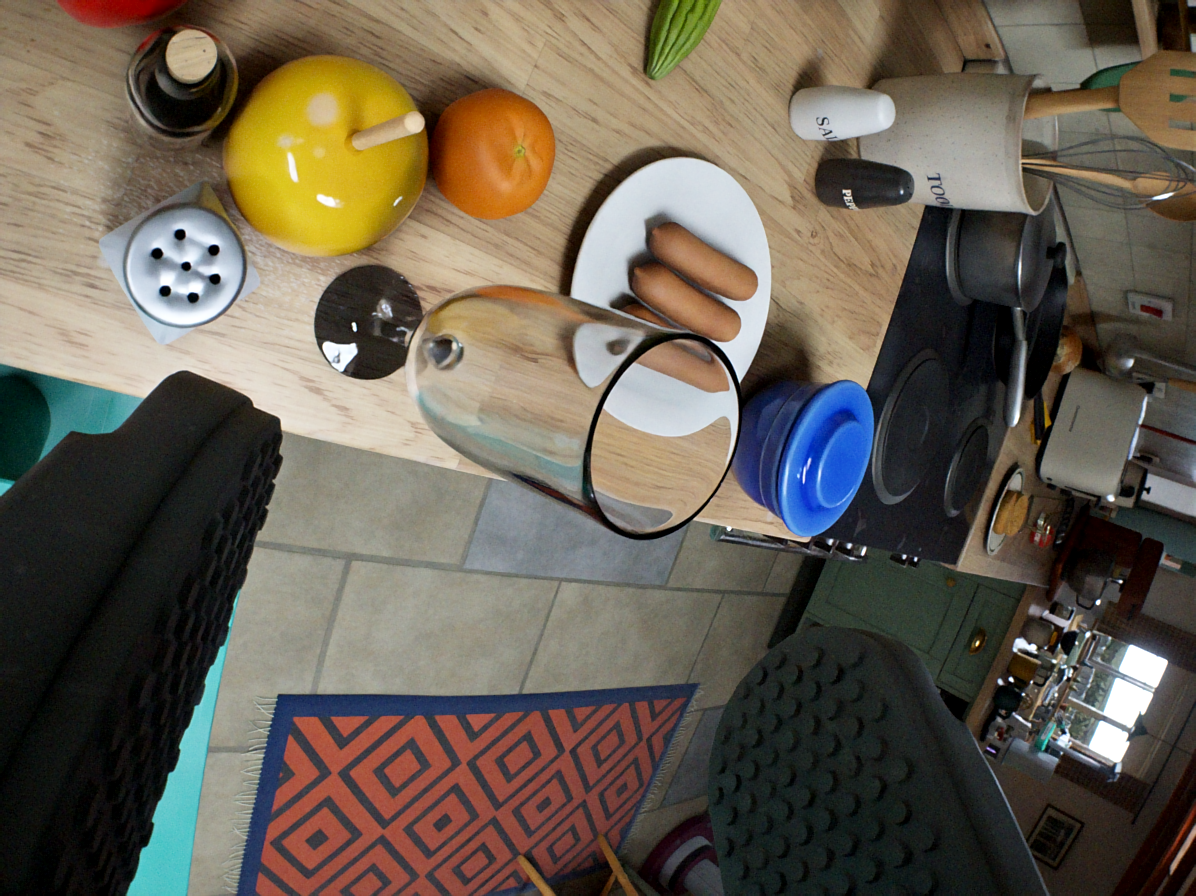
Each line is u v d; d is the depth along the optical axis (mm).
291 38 242
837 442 461
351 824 1496
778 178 471
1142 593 1711
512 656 1698
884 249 600
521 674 1740
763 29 416
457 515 1460
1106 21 459
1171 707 4994
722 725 95
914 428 760
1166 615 5178
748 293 438
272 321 280
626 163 380
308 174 205
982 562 1195
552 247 366
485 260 342
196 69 151
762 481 474
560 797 2020
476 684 1645
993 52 583
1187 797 3942
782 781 78
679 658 2208
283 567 1221
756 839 78
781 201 481
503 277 352
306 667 1312
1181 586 5128
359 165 215
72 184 205
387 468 1314
